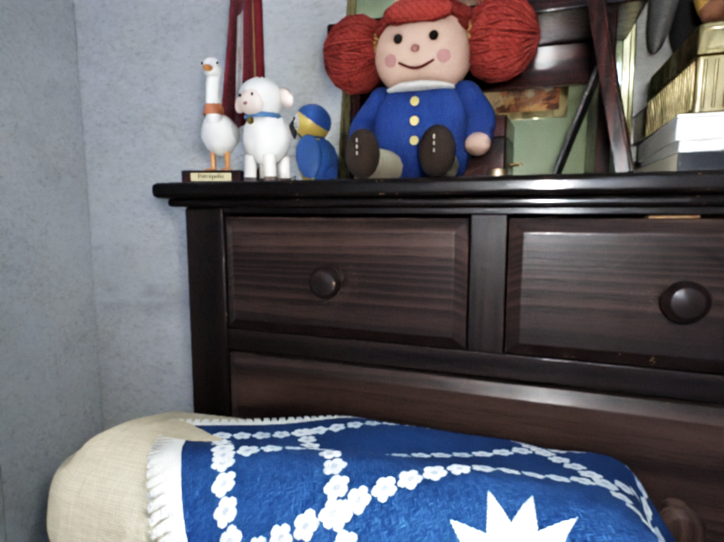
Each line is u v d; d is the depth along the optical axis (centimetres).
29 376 104.0
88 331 117.0
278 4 94.4
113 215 113.8
